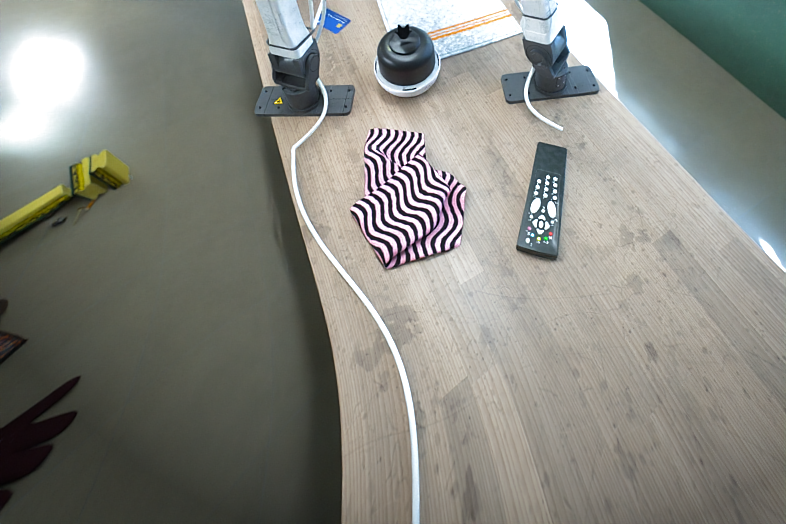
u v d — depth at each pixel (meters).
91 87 2.097
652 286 0.650
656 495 0.536
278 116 0.889
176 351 1.364
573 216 0.734
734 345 0.609
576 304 0.636
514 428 0.550
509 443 0.544
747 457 0.560
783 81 1.839
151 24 2.417
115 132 1.907
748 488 0.550
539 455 0.540
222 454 1.238
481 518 0.521
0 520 1.284
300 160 0.818
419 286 0.658
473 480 0.531
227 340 1.361
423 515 0.523
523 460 0.538
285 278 1.469
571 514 0.525
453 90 0.930
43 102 2.050
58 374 1.395
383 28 1.072
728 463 0.555
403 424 0.554
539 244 0.683
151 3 2.552
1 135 1.946
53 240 1.622
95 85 2.105
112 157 1.698
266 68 0.985
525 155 0.818
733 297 0.643
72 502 1.264
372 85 0.944
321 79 0.959
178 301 1.441
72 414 1.333
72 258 1.573
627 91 2.029
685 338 0.608
